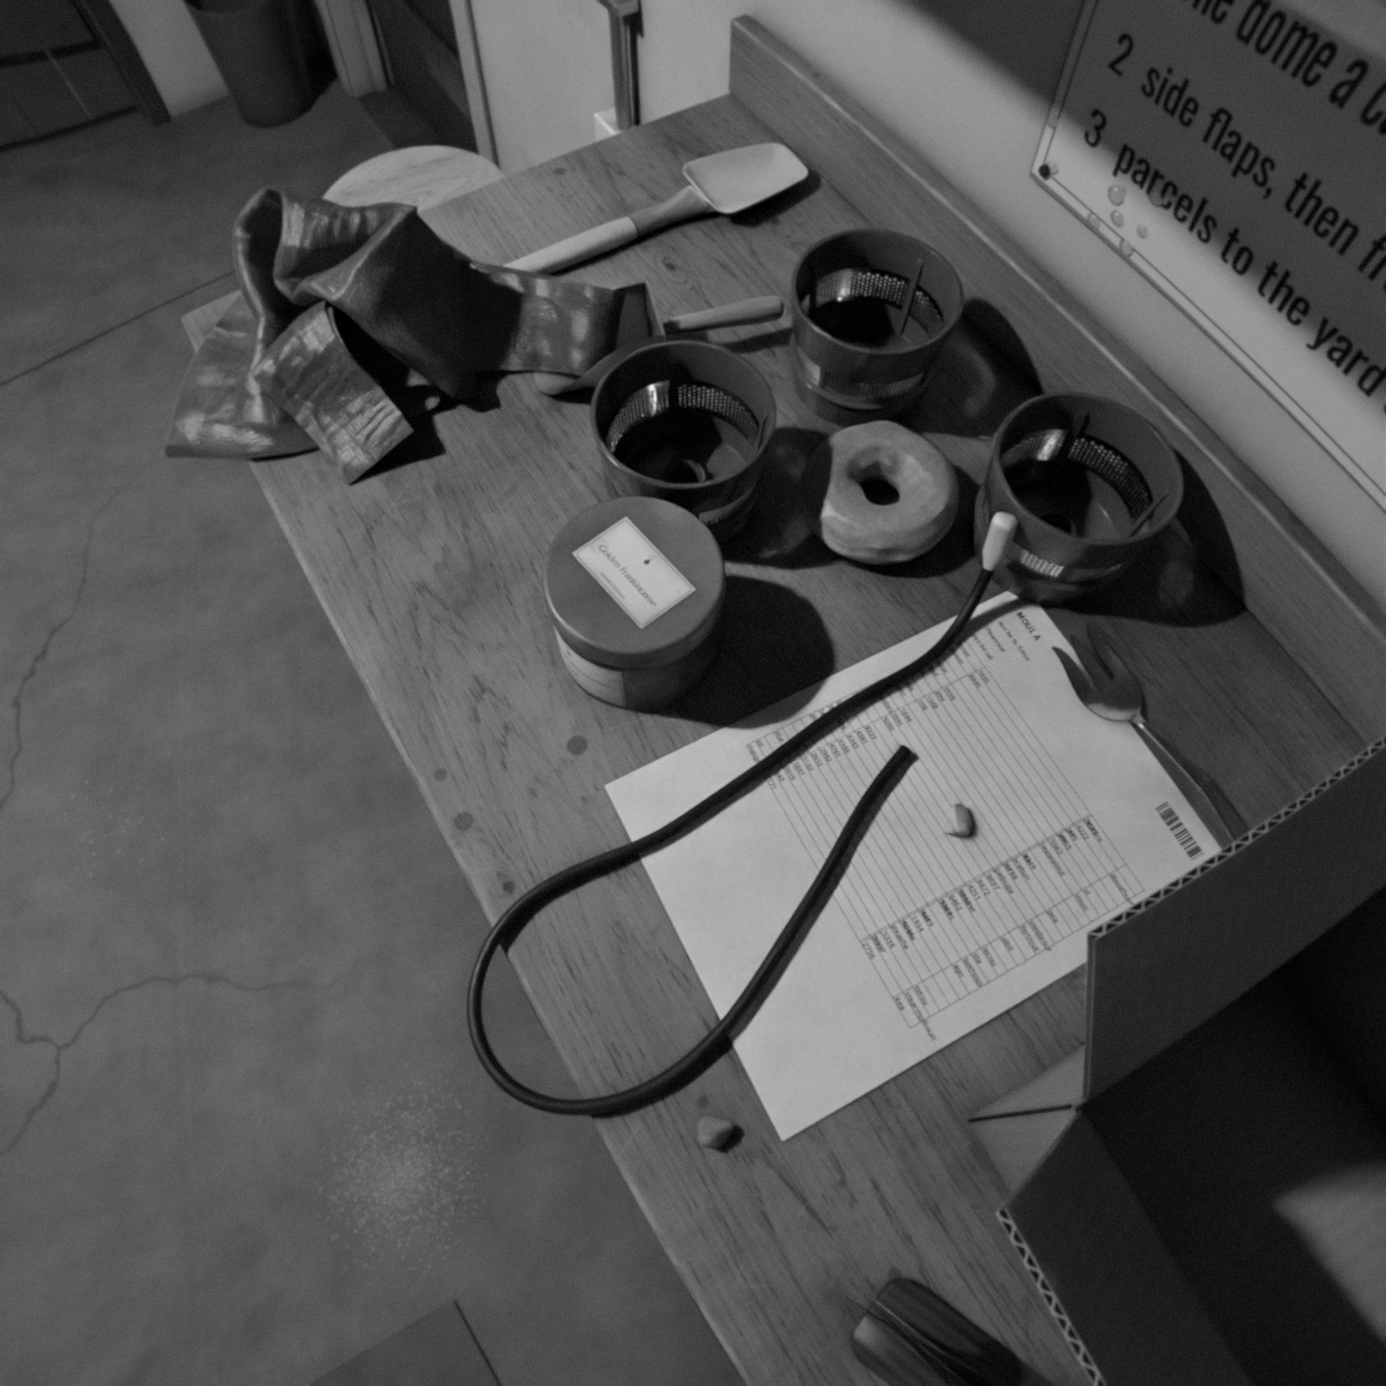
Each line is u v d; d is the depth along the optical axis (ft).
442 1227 3.981
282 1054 4.275
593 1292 3.880
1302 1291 1.452
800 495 2.038
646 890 1.752
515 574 2.039
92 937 4.481
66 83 6.866
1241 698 1.920
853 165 2.424
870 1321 1.442
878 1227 1.520
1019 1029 1.651
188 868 4.635
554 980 1.685
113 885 4.593
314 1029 4.324
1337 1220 1.495
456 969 4.442
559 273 2.415
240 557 5.393
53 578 5.340
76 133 7.076
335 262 2.150
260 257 2.177
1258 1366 1.411
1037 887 1.752
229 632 5.189
